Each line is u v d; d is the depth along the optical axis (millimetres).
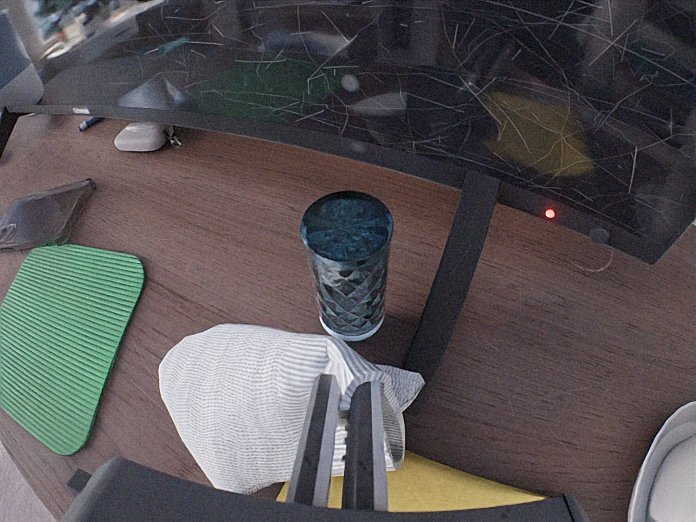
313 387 104
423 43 112
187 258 227
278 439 128
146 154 304
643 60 73
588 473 135
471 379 175
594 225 140
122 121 356
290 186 262
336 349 118
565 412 158
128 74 185
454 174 159
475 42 103
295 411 125
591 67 87
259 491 144
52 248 236
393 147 161
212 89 173
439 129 142
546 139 120
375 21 111
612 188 119
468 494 133
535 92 107
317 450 74
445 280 158
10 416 150
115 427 158
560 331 186
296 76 148
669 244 120
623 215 125
